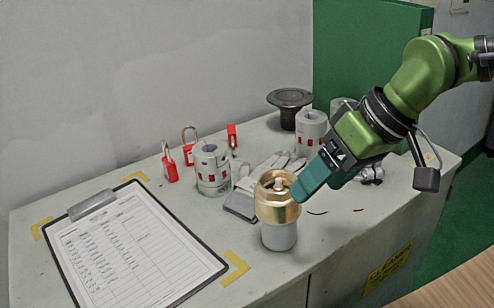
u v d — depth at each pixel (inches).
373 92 13.61
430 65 11.63
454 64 11.12
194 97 30.64
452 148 71.67
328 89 31.84
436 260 58.78
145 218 22.92
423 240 30.24
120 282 18.32
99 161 28.19
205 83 30.60
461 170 81.29
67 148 26.04
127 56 25.56
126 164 29.85
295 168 25.96
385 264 26.66
